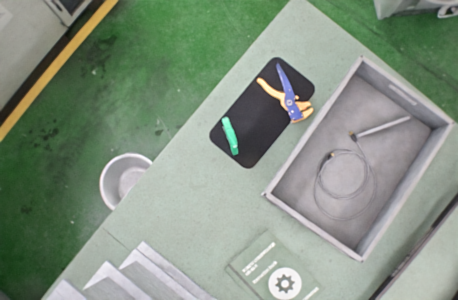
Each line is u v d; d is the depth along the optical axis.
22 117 3.353
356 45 1.861
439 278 1.798
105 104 3.359
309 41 1.862
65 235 3.295
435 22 3.405
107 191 3.103
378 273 1.800
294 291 1.778
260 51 1.859
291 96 1.823
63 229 3.298
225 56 3.384
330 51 1.859
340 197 1.807
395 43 3.393
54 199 3.312
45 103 3.360
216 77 3.373
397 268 1.783
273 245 1.790
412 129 1.825
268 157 1.830
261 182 1.824
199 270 1.801
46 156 3.333
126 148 3.338
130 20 3.402
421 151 1.791
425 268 1.801
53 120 3.351
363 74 1.790
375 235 1.657
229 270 1.783
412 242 1.808
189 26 3.399
